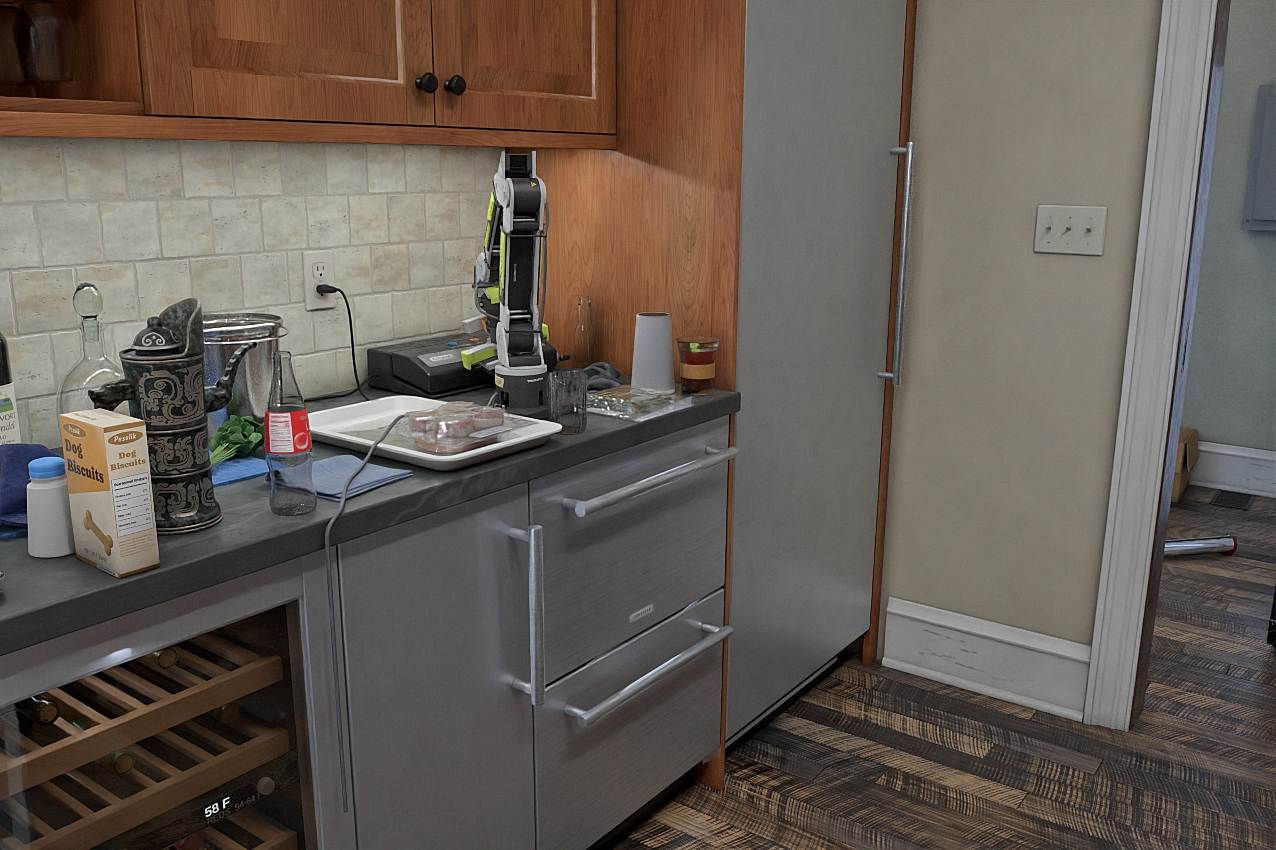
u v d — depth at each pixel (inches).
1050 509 105.93
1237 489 184.25
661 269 88.26
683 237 86.41
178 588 48.03
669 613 83.75
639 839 87.88
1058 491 105.14
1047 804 92.86
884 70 100.60
